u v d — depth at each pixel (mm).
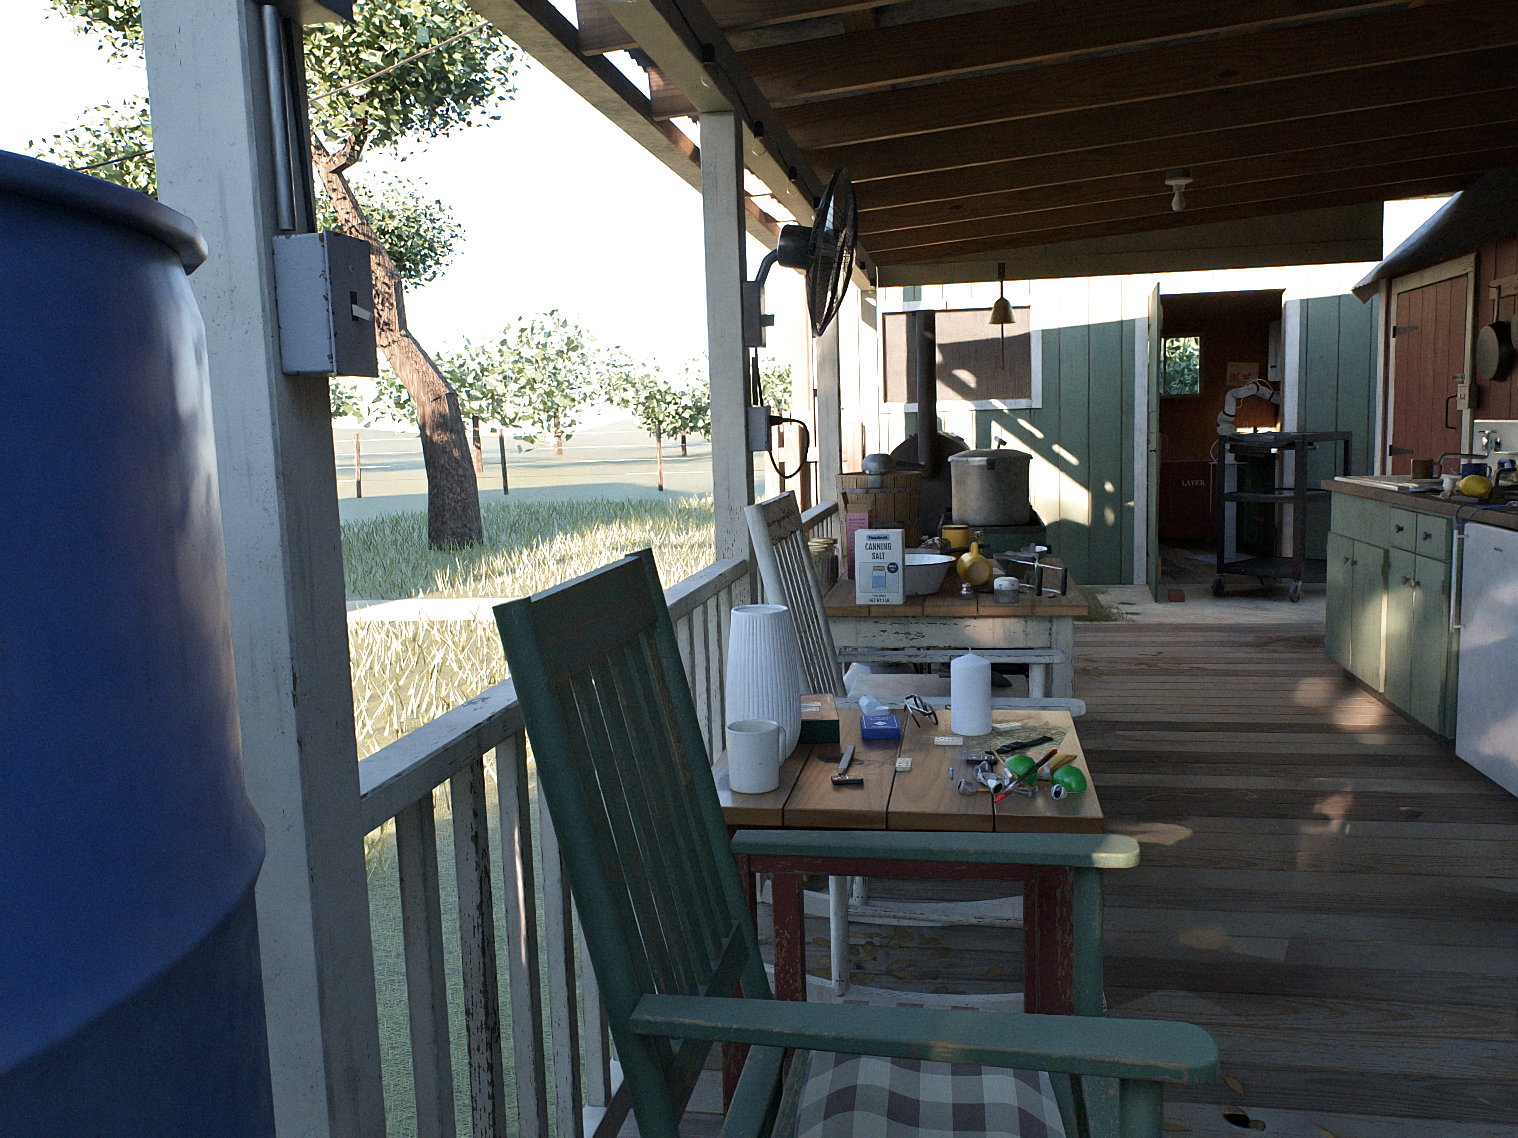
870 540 3026
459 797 1390
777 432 7098
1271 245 6480
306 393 994
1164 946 2732
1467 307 5319
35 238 412
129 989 438
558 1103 1721
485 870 1417
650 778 1393
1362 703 4888
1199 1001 2473
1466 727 3901
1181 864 3221
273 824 996
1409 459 6048
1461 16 3474
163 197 942
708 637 2607
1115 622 6960
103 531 438
